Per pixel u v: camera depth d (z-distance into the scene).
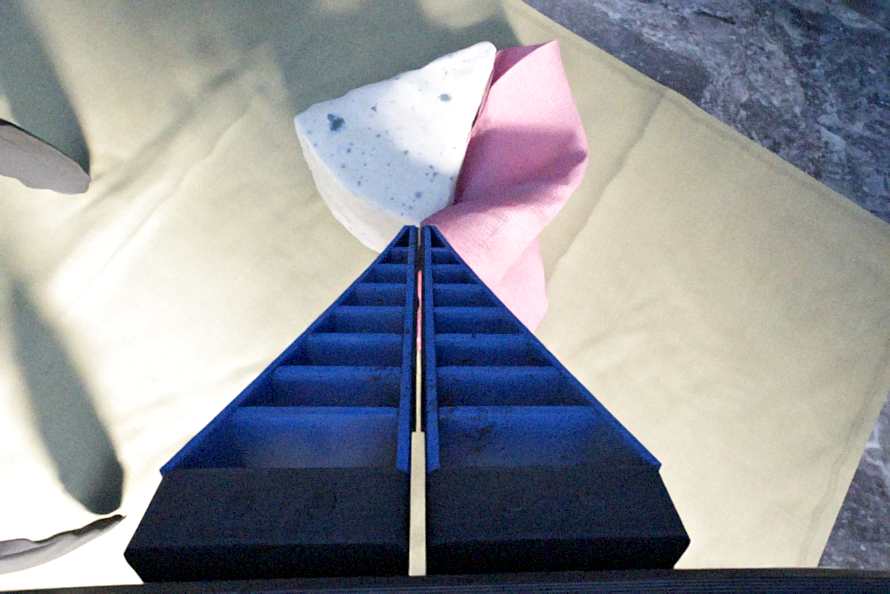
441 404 0.100
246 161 0.273
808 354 0.287
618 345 0.275
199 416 0.241
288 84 0.286
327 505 0.067
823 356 0.288
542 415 0.086
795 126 0.323
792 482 0.269
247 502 0.067
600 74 0.313
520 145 0.273
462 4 0.313
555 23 0.318
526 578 0.057
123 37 0.280
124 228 0.254
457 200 0.268
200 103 0.274
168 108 0.274
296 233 0.267
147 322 0.248
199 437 0.077
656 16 0.330
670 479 0.262
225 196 0.267
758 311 0.290
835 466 0.274
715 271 0.292
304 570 0.068
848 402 0.284
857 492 0.273
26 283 0.244
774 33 0.339
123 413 0.237
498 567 0.070
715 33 0.333
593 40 0.320
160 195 0.261
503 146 0.275
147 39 0.282
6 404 0.232
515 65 0.259
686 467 0.264
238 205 0.267
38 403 0.234
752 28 0.337
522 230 0.204
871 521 0.270
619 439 0.083
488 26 0.311
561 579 0.056
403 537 0.066
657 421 0.268
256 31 0.290
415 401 0.105
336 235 0.269
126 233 0.254
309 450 0.089
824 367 0.287
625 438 0.081
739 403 0.276
